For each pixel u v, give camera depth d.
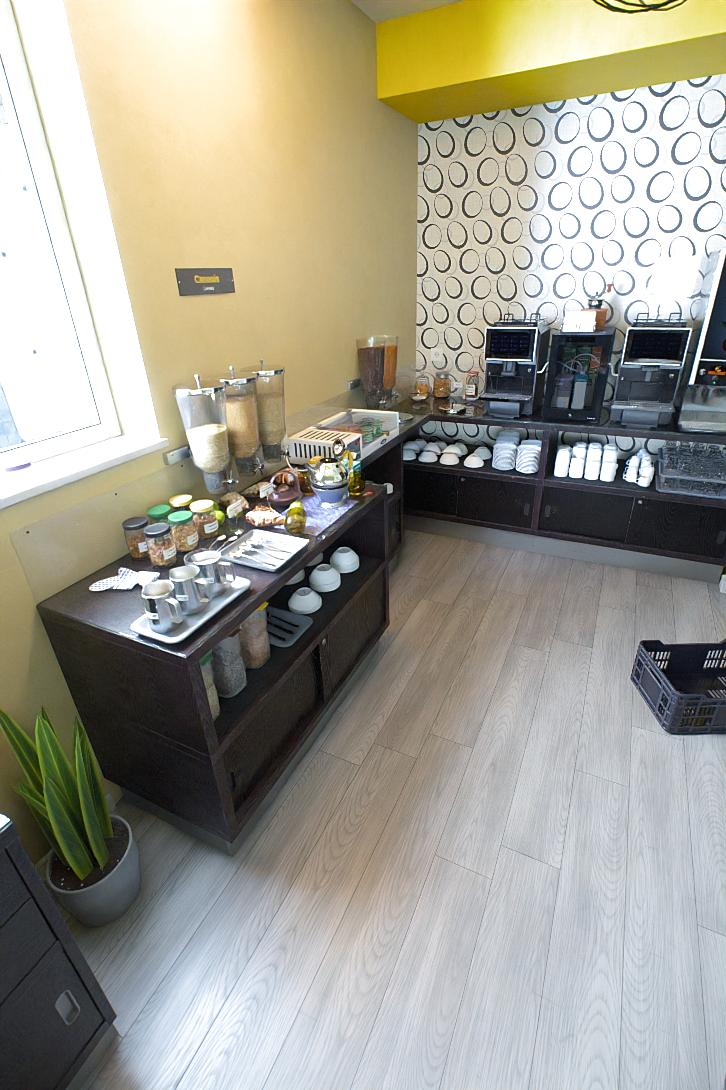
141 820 1.848
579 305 3.241
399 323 3.464
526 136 2.998
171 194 1.677
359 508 2.030
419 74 2.596
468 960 1.437
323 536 1.834
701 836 1.725
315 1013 1.345
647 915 1.521
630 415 2.877
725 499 2.841
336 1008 1.353
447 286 3.532
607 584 3.114
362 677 2.467
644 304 3.093
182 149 1.686
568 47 2.314
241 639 1.697
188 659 1.277
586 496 3.175
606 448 3.255
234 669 1.601
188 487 1.969
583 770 1.968
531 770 1.976
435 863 1.677
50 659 1.572
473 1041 1.286
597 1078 1.219
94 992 1.155
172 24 1.577
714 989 1.361
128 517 1.742
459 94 2.698
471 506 3.520
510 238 3.250
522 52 2.389
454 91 2.651
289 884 1.634
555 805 1.843
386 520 2.308
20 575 1.445
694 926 1.492
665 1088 1.200
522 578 3.209
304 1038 1.302
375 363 2.901
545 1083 1.215
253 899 1.599
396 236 3.200
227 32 1.769
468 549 3.569
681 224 2.864
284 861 1.700
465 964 1.429
